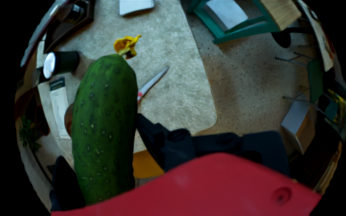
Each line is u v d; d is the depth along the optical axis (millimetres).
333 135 968
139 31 319
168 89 375
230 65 1105
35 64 513
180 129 71
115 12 289
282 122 1328
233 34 673
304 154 1340
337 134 678
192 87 379
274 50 1087
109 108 72
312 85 719
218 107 1204
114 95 74
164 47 340
